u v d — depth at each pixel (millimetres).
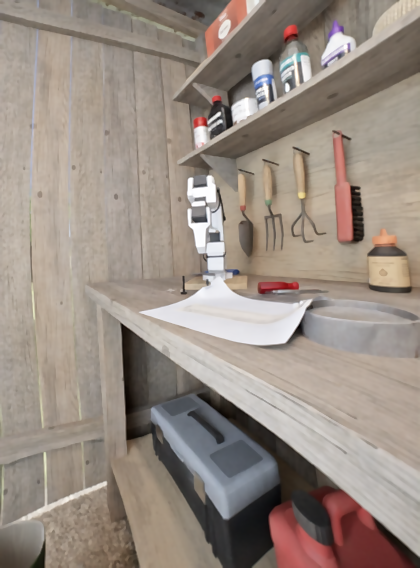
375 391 170
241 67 903
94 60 1063
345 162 635
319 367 207
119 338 880
